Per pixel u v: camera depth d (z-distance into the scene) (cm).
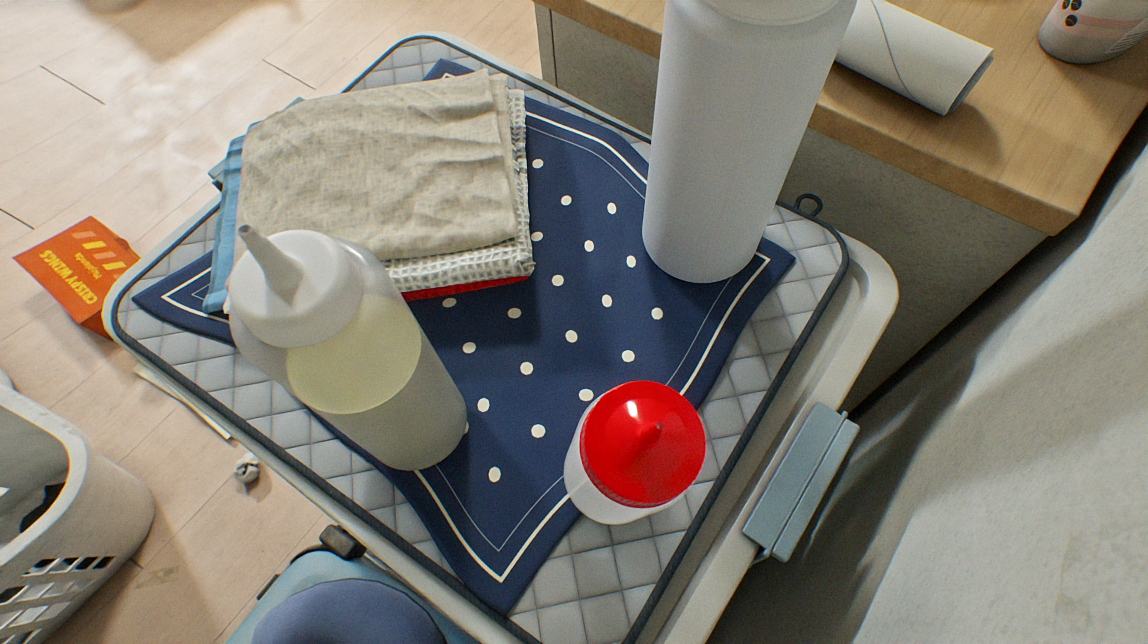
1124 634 20.2
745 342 43.8
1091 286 35.9
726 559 38.4
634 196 49.4
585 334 44.3
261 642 77.0
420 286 43.3
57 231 141.8
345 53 164.2
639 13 49.5
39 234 141.5
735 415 41.6
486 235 43.8
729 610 86.2
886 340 63.1
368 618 76.6
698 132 32.3
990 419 37.8
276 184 47.5
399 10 170.8
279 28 168.8
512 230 43.6
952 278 51.7
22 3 171.4
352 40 166.2
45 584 110.3
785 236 47.5
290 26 169.0
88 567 103.7
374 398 28.8
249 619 86.5
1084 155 42.4
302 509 114.3
